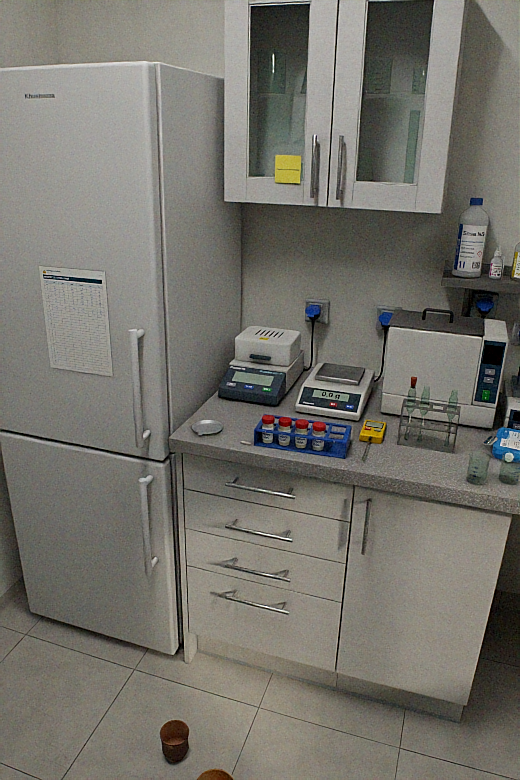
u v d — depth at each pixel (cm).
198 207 172.7
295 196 174.6
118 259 155.4
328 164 168.3
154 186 146.8
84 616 212.0
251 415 183.2
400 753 176.5
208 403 190.8
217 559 184.5
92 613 210.0
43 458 189.9
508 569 227.9
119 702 191.5
